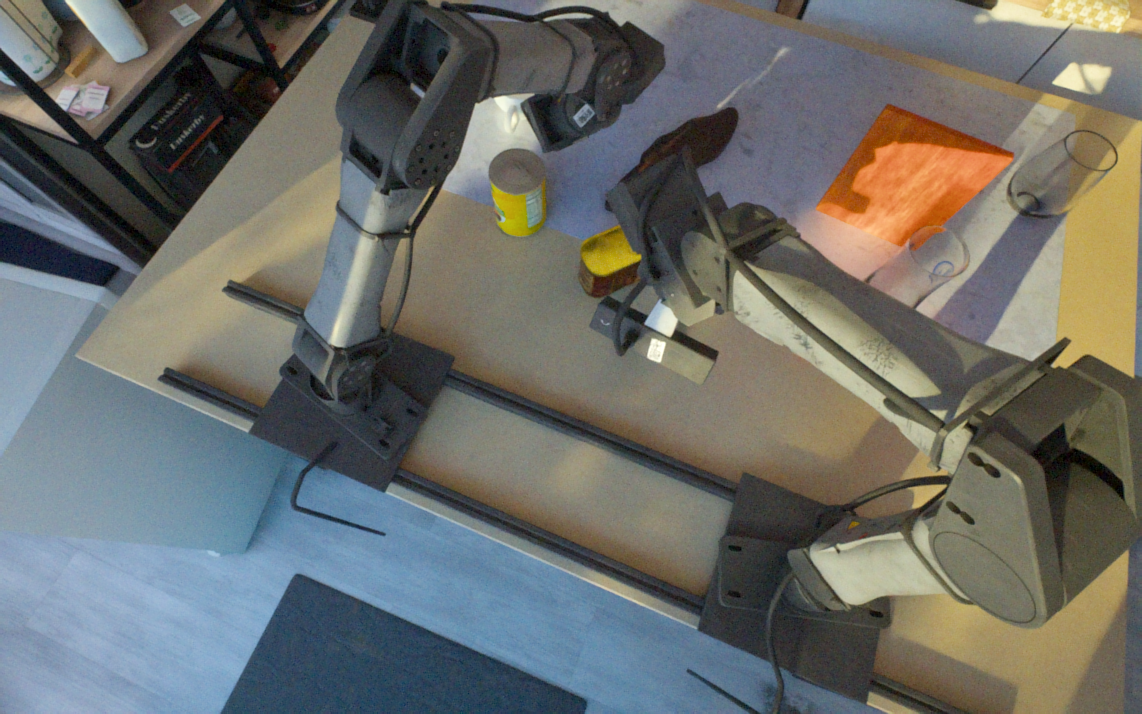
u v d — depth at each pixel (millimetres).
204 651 1357
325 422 719
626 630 1394
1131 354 809
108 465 951
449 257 843
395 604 1404
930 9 1011
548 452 738
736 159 920
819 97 973
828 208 872
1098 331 821
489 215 872
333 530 1465
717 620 645
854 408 770
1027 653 663
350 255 531
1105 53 965
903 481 467
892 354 324
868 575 459
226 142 1489
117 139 1466
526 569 1440
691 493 723
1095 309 835
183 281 818
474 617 1397
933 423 277
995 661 659
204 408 750
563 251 851
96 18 1078
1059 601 288
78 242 1757
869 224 858
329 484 1508
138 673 1337
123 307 801
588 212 875
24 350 825
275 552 1442
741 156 922
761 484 703
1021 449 265
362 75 460
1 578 1406
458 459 732
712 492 716
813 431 756
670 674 1360
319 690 1328
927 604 680
